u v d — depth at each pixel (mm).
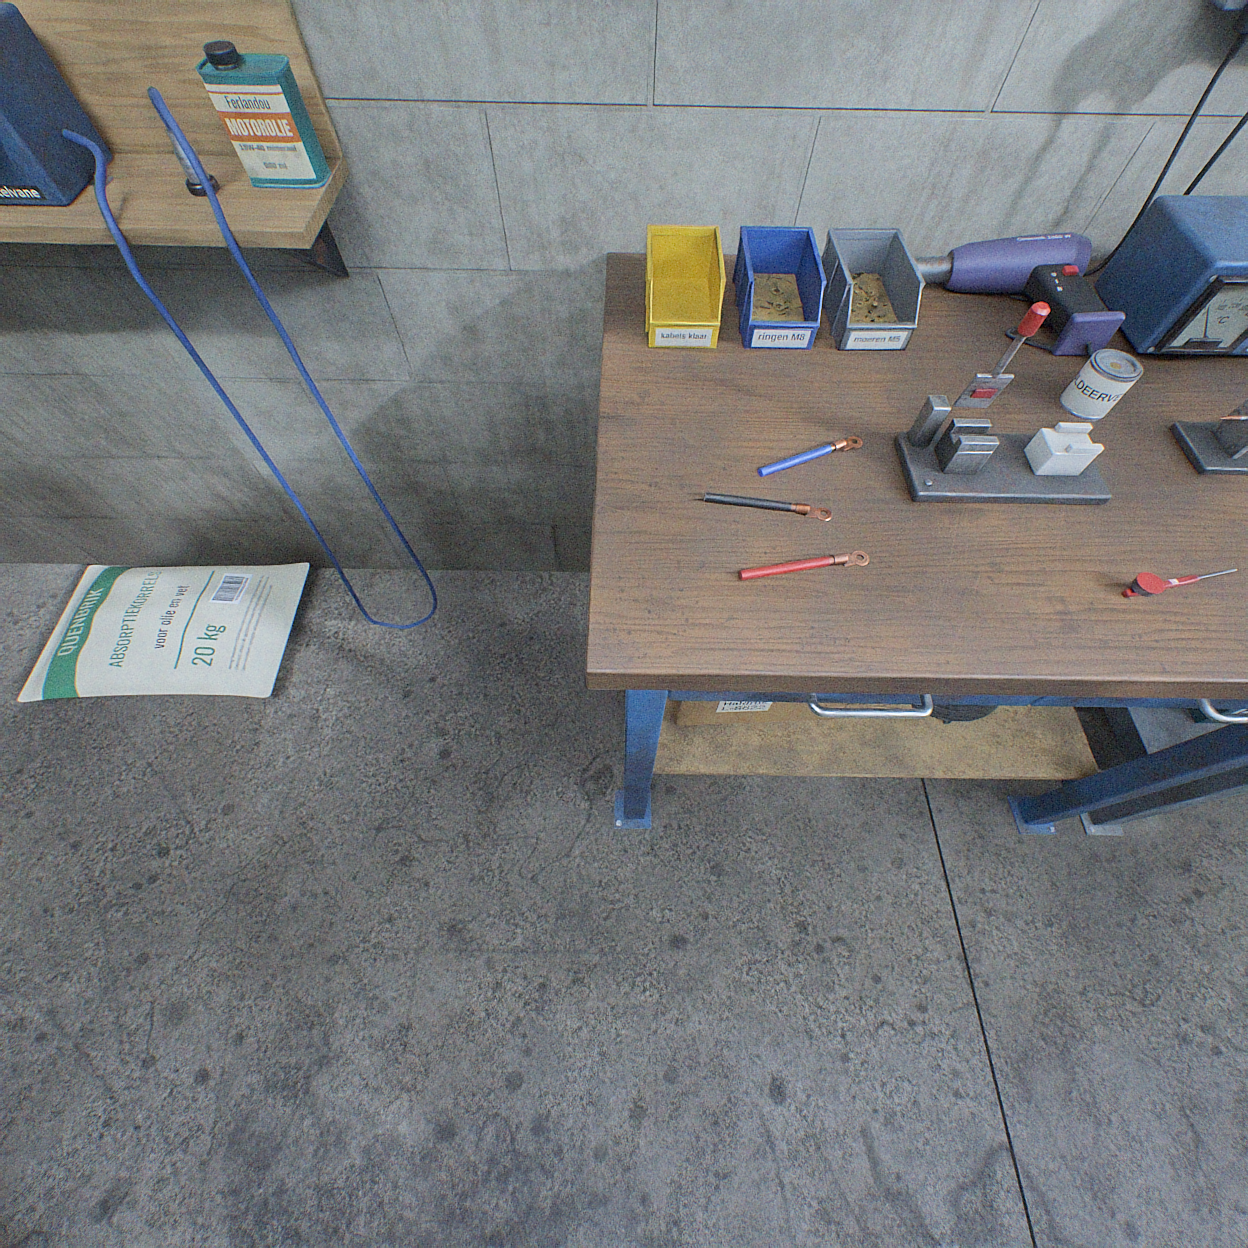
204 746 1422
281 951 1209
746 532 635
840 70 723
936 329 818
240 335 1046
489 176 827
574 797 1372
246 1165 1044
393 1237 1000
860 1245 1003
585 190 840
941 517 649
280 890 1266
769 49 707
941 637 573
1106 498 648
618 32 696
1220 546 633
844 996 1182
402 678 1517
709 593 595
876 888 1282
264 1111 1081
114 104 748
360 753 1418
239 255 719
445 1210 1018
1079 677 554
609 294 850
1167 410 741
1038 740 1225
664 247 828
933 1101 1100
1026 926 1249
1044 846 1330
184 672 1393
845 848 1323
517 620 1608
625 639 567
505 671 1531
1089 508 658
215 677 1401
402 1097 1094
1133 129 772
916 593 598
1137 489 673
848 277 748
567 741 1439
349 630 1586
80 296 987
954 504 658
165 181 759
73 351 1078
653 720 765
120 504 1452
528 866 1296
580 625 1603
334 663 1536
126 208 725
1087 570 615
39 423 1229
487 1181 1037
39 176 693
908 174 819
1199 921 1258
